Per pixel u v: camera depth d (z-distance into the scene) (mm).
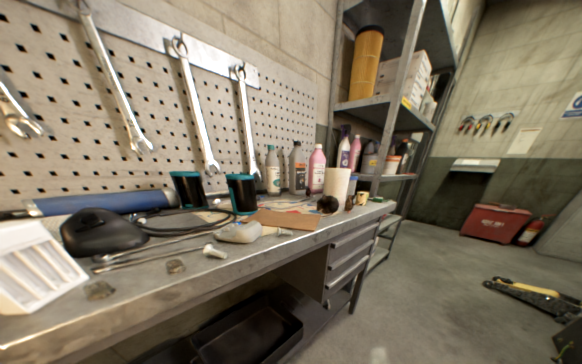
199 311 910
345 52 927
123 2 402
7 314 173
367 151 1360
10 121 344
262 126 746
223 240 343
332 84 933
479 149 2683
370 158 1154
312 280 735
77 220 261
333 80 922
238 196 479
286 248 366
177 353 829
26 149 388
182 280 234
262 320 1017
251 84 649
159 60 474
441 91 2601
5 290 169
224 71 578
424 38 967
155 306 221
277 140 823
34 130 386
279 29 666
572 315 1275
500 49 2231
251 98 672
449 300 1491
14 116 345
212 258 287
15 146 378
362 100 873
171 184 599
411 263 2044
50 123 396
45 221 330
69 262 210
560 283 1802
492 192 2770
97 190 486
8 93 334
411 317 1302
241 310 963
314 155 866
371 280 1703
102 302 192
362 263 970
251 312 1034
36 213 359
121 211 458
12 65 344
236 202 490
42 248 194
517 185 2573
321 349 1046
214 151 653
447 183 3092
